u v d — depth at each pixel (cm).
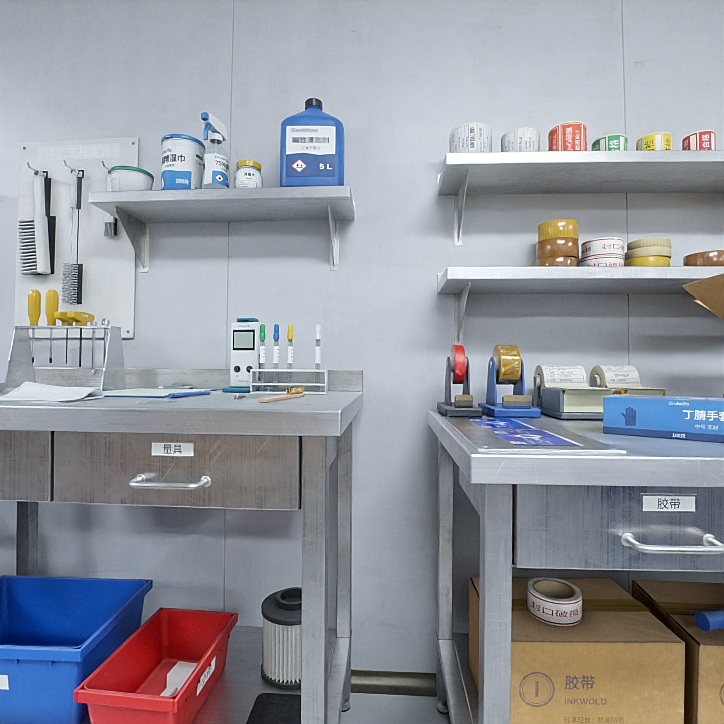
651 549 57.6
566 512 62.1
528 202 129.6
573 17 130.0
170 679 99.3
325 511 70.8
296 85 134.6
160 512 134.1
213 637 107.3
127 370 129.0
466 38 131.8
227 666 106.3
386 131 132.6
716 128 126.7
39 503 136.5
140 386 128.7
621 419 78.1
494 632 61.9
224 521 132.9
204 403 79.1
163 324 135.4
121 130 137.7
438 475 121.1
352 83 133.6
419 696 124.1
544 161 109.8
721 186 121.6
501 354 109.6
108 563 134.7
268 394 107.7
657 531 61.2
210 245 135.1
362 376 124.9
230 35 136.3
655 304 126.7
